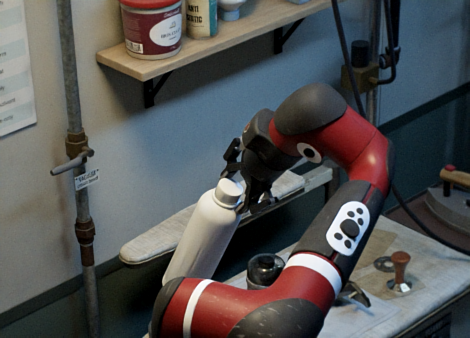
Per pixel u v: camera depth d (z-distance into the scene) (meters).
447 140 3.533
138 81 2.633
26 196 2.535
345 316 2.709
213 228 2.228
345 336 2.646
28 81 2.426
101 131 2.612
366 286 2.807
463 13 3.362
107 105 2.597
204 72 2.760
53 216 2.605
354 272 2.860
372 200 1.896
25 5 2.362
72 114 2.462
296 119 1.962
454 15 3.337
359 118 1.976
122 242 2.776
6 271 2.571
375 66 2.987
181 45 2.533
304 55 2.973
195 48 2.517
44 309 2.685
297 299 1.734
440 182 3.236
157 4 2.400
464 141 3.597
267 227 3.113
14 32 2.361
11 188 2.500
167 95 2.707
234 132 2.900
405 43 3.231
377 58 3.015
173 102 2.727
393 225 3.032
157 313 1.787
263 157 2.065
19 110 2.437
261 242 3.118
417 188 3.516
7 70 2.382
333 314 2.718
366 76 2.975
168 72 2.577
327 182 3.044
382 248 2.942
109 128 2.625
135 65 2.455
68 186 2.604
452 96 3.466
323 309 1.761
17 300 2.621
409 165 3.447
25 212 2.549
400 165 3.417
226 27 2.608
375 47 2.998
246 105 2.895
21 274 2.602
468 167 3.663
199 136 2.823
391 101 3.281
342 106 1.962
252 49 2.840
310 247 1.810
